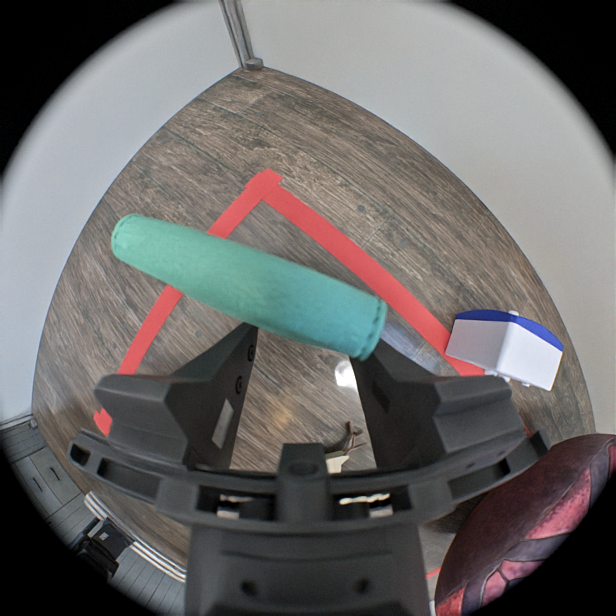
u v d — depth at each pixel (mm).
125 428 53
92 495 222
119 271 228
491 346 151
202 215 226
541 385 133
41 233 157
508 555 74
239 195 226
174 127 227
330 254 225
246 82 226
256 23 135
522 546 71
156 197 227
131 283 227
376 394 89
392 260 224
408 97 167
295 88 225
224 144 226
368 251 224
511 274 222
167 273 56
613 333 124
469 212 223
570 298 183
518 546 74
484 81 91
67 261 229
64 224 190
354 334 53
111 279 228
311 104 225
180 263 54
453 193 223
